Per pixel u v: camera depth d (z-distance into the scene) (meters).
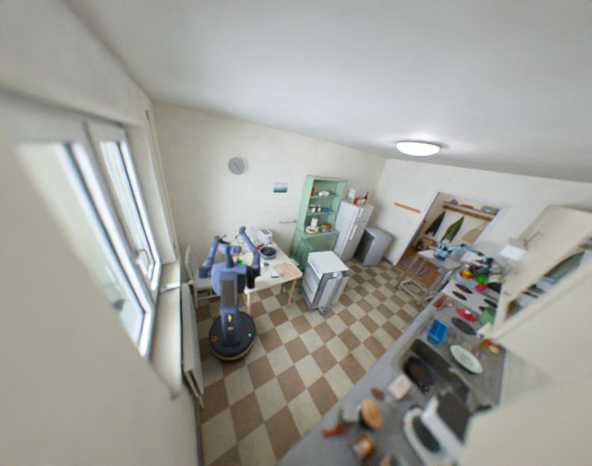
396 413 0.843
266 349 1.833
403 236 3.643
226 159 1.967
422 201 3.235
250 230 2.648
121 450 0.348
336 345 1.983
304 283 2.510
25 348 0.203
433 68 0.433
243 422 1.276
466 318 1.525
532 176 2.043
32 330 0.216
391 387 0.916
